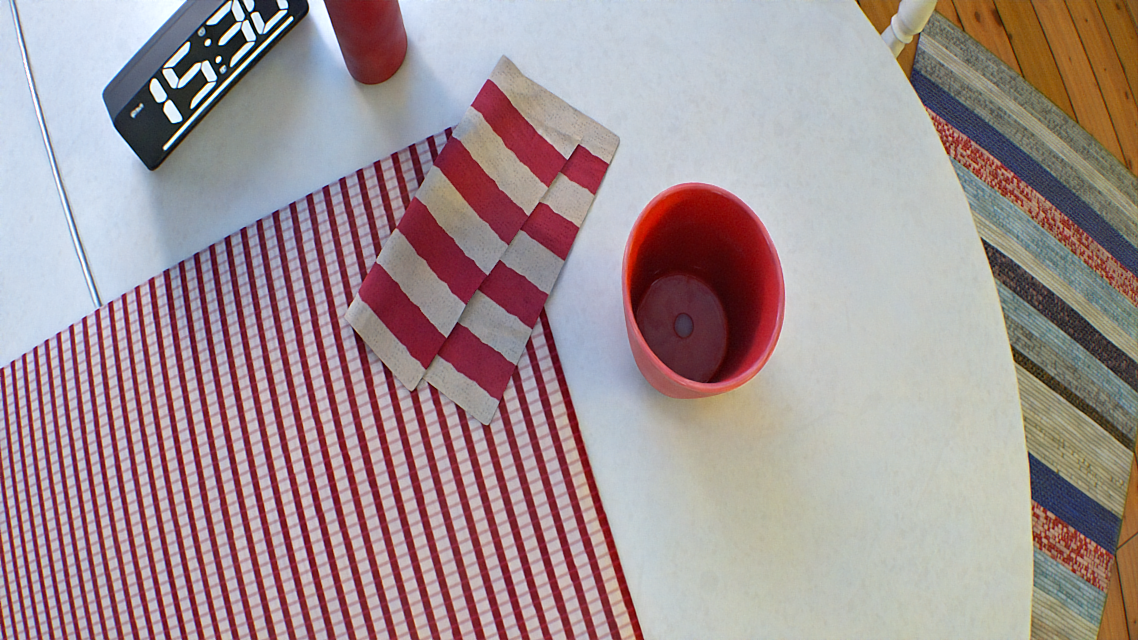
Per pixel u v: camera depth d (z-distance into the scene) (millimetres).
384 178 592
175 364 555
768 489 551
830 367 572
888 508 550
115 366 552
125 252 576
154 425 544
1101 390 1348
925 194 607
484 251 579
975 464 558
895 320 582
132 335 558
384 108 607
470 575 531
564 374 565
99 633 507
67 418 541
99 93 608
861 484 553
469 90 612
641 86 617
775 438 559
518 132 601
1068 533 1283
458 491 543
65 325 560
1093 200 1442
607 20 630
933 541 545
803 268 588
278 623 518
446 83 613
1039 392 1343
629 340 526
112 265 573
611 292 580
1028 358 1358
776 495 550
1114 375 1356
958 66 1494
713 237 533
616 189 597
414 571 530
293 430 549
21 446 534
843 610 533
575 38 625
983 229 1413
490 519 540
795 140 612
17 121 601
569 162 600
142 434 542
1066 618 1246
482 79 615
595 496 545
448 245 578
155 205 585
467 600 527
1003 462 559
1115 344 1371
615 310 577
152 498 532
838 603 534
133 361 554
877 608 533
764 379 569
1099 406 1340
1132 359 1365
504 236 582
